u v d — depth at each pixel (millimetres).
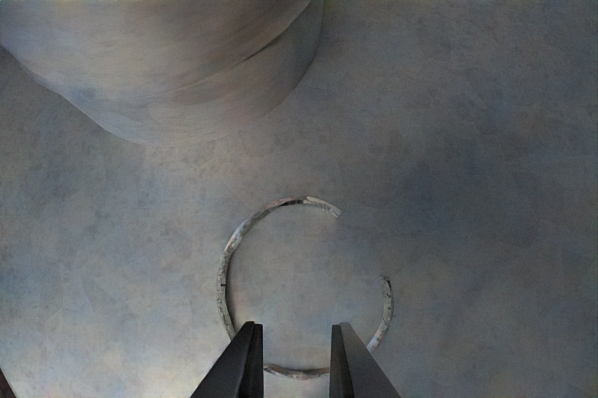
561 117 172
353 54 184
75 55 102
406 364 150
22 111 186
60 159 177
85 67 109
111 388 151
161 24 98
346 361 88
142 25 96
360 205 166
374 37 186
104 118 151
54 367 153
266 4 114
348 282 159
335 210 162
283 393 149
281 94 173
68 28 89
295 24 138
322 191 168
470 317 153
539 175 166
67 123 182
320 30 185
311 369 149
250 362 87
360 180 169
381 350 151
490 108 175
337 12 190
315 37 171
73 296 161
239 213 167
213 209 168
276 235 164
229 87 141
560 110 173
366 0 192
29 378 152
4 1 75
